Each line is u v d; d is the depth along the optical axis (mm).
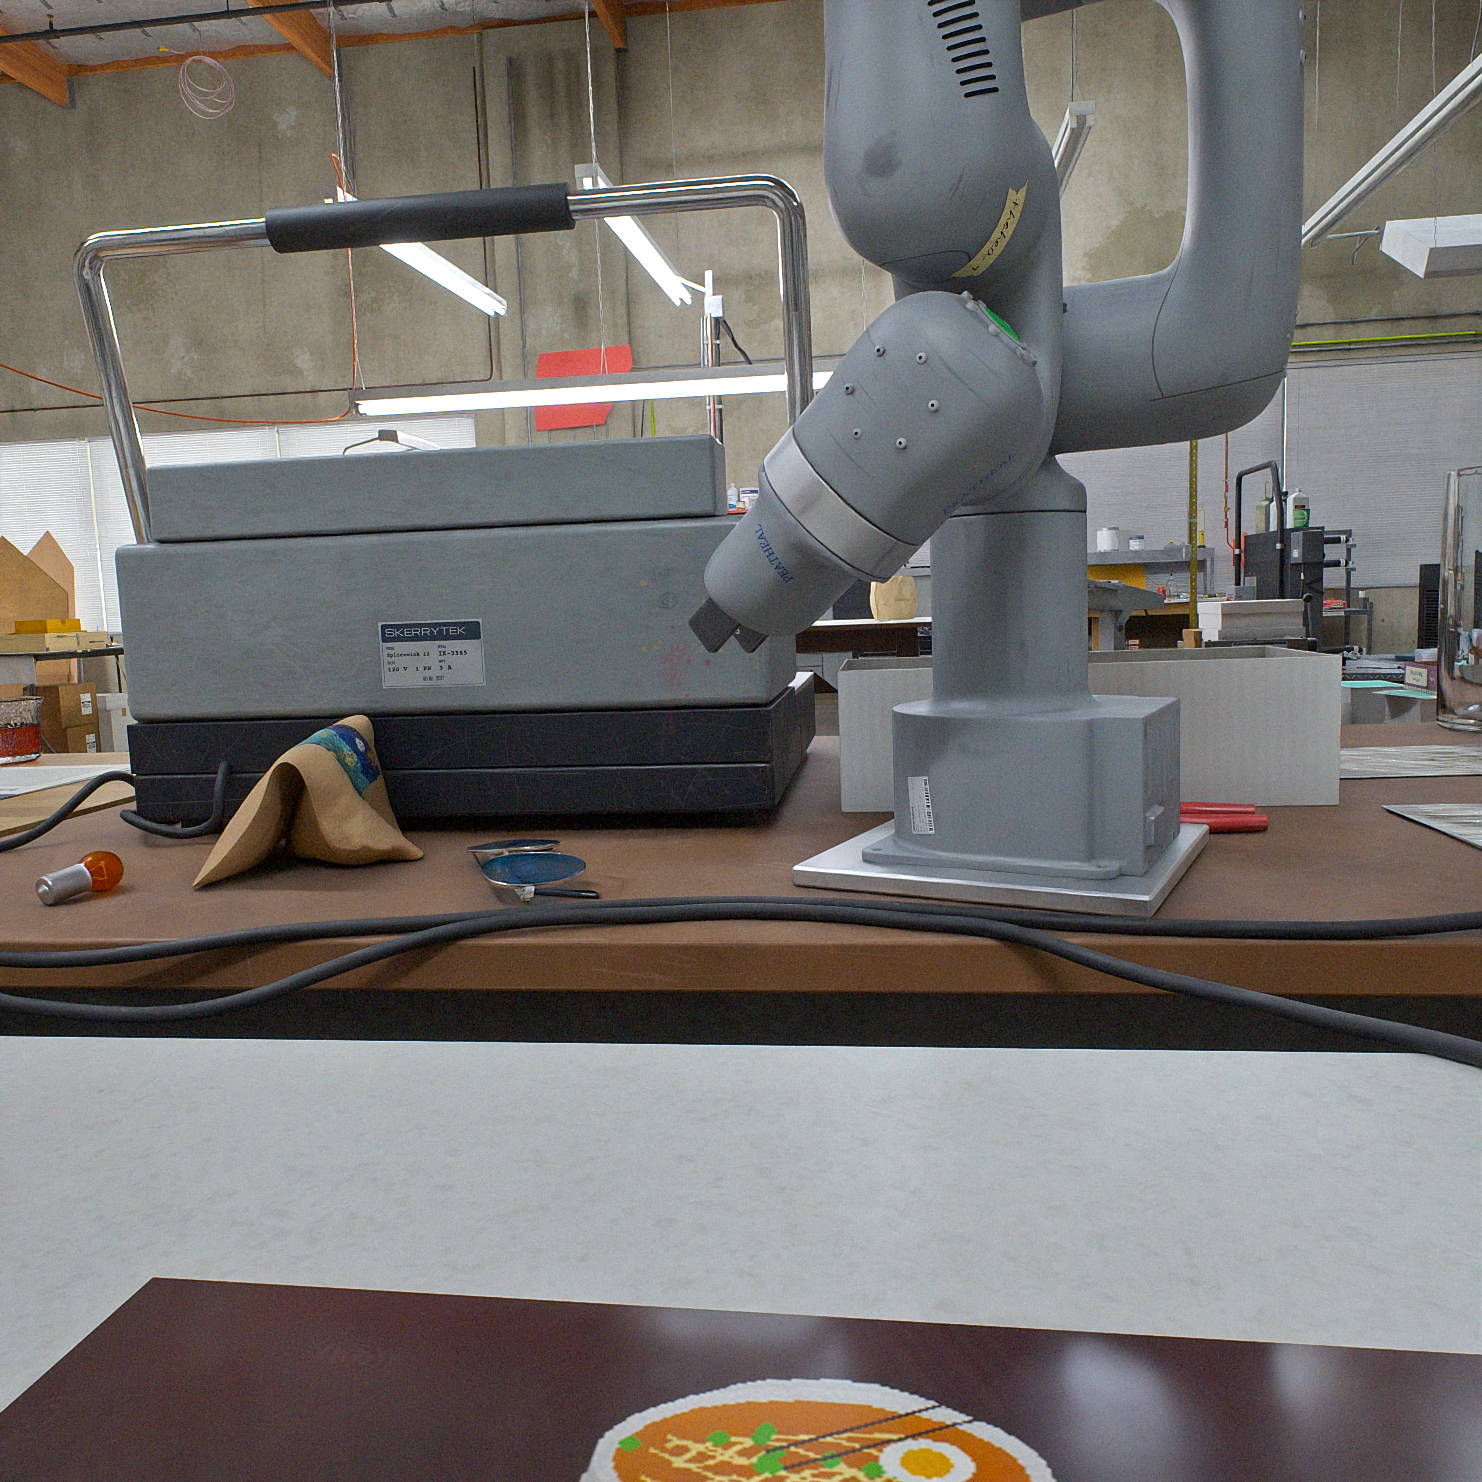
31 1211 300
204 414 10431
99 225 10351
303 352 10248
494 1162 317
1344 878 581
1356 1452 180
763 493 505
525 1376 206
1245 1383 197
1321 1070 355
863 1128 328
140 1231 288
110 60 10092
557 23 9551
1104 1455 182
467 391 5472
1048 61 9202
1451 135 8900
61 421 10612
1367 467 9274
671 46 9553
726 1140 324
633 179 9715
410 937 527
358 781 712
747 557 510
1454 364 9106
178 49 9941
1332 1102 333
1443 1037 360
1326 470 9314
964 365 455
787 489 496
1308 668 761
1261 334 524
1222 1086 347
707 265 9719
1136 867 555
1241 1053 370
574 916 542
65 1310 256
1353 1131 315
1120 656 920
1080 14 9133
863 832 740
